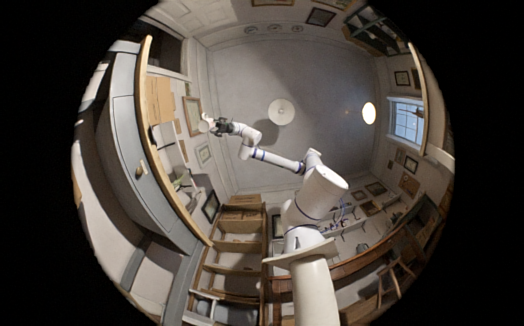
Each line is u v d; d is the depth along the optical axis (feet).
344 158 8.066
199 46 3.691
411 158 3.242
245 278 3.285
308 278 0.668
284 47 4.841
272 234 5.352
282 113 4.905
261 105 6.682
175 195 1.199
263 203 6.026
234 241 4.067
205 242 1.593
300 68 5.495
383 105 5.157
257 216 5.393
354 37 1.954
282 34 4.136
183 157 2.984
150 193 0.892
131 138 0.655
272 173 8.718
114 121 0.381
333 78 5.551
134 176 0.693
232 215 5.619
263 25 3.226
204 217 4.448
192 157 4.306
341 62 4.848
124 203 0.852
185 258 1.159
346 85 5.631
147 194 0.843
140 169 0.742
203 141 5.295
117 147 0.468
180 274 0.860
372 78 4.837
